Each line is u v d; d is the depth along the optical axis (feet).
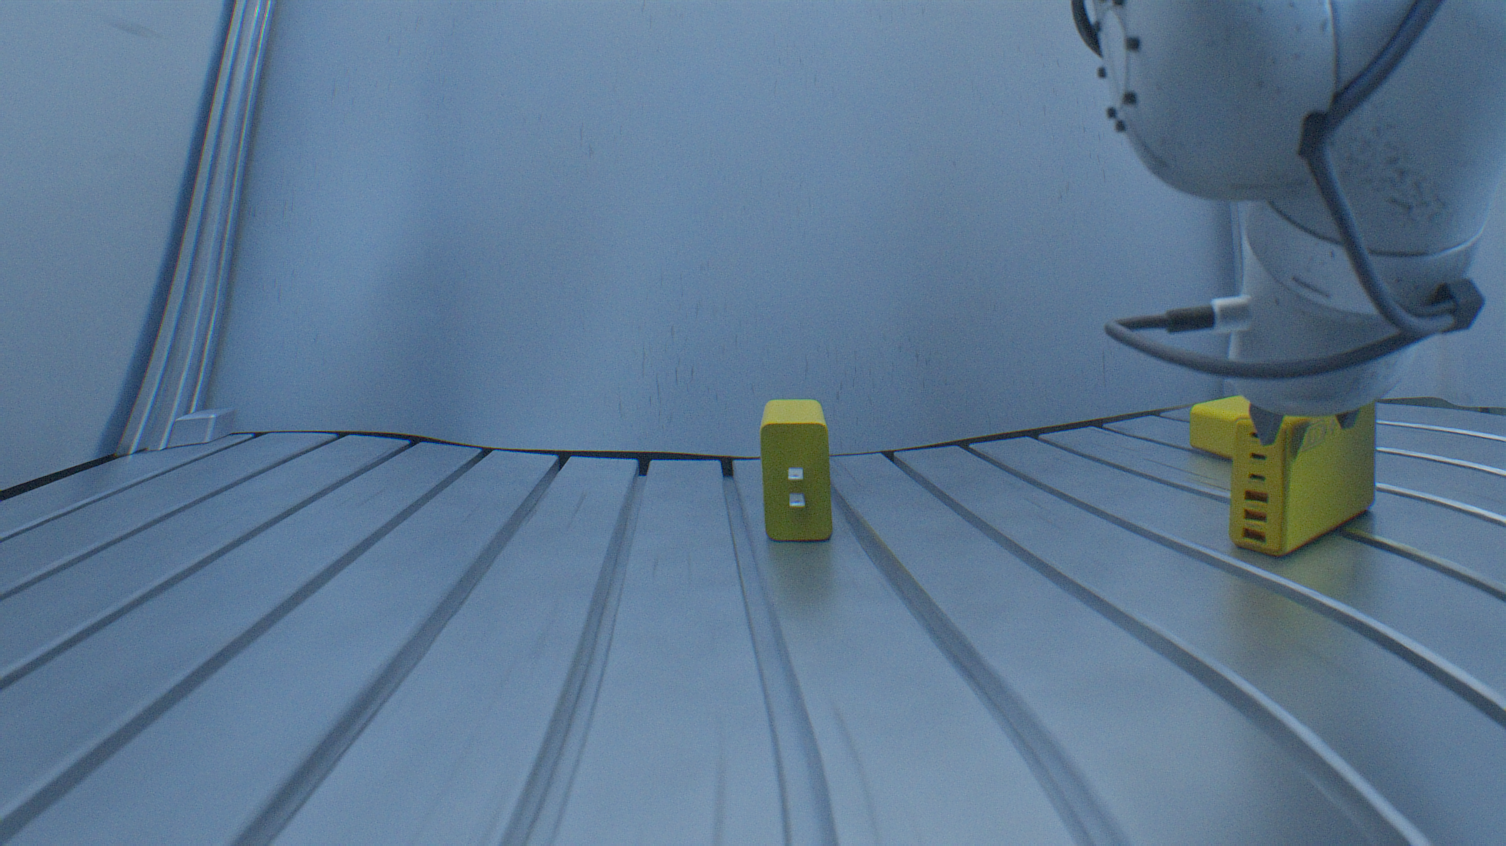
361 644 0.534
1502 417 1.088
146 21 1.144
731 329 1.598
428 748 0.421
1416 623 0.524
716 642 0.609
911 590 0.806
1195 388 1.873
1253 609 0.595
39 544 0.796
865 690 0.523
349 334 1.325
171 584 0.681
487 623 0.581
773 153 1.707
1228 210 2.043
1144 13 0.513
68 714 0.508
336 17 1.458
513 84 1.578
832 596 0.755
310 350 1.271
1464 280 0.495
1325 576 0.634
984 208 1.862
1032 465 1.388
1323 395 0.615
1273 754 0.397
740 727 0.455
